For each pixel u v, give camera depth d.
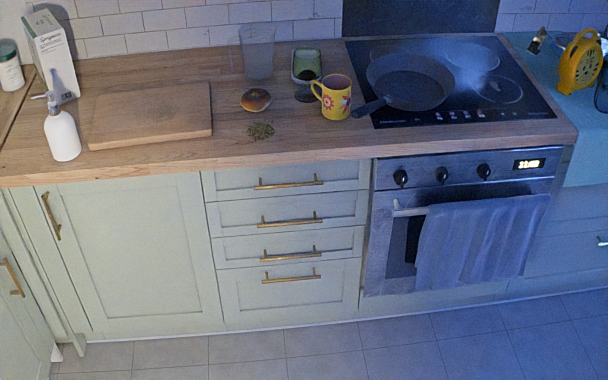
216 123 1.618
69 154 1.495
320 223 1.758
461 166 1.612
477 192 1.687
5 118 1.669
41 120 1.654
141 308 1.949
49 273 1.780
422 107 1.616
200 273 1.849
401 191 1.650
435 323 2.199
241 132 1.584
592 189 1.810
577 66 1.636
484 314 2.222
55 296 1.856
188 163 1.506
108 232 1.701
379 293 1.948
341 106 1.586
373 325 2.201
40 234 1.666
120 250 1.755
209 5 1.860
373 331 2.180
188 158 1.504
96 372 2.047
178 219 1.696
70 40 1.876
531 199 1.648
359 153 1.546
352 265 1.901
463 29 2.013
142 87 1.771
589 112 1.651
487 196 1.703
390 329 2.185
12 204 1.579
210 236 1.773
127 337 2.145
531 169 1.650
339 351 2.118
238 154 1.513
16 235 1.635
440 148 1.564
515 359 2.063
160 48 1.941
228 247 1.795
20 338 1.695
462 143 1.560
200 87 1.719
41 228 1.651
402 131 1.580
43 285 1.801
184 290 1.908
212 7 1.866
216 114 1.651
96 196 1.605
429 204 1.697
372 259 1.829
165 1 1.832
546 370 2.021
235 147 1.535
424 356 2.091
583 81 1.699
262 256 1.835
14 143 1.572
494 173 1.644
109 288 1.866
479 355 2.084
